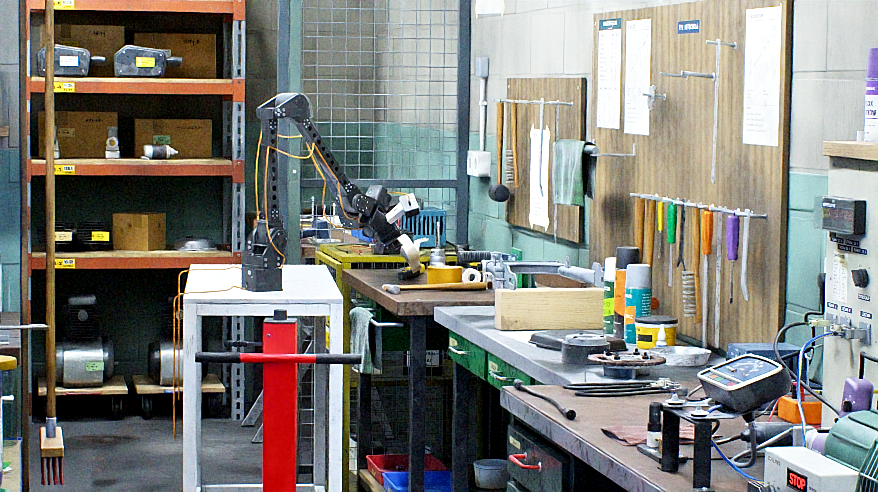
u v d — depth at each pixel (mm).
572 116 5866
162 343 8802
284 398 3971
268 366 3965
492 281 6021
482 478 6348
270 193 5786
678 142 4925
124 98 9034
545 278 6166
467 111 7277
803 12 4183
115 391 8668
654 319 4737
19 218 4953
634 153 5265
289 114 5786
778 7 4271
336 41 9210
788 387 3075
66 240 8615
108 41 8787
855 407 3017
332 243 7233
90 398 9119
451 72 7594
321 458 6669
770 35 4317
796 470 2703
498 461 6415
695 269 4673
